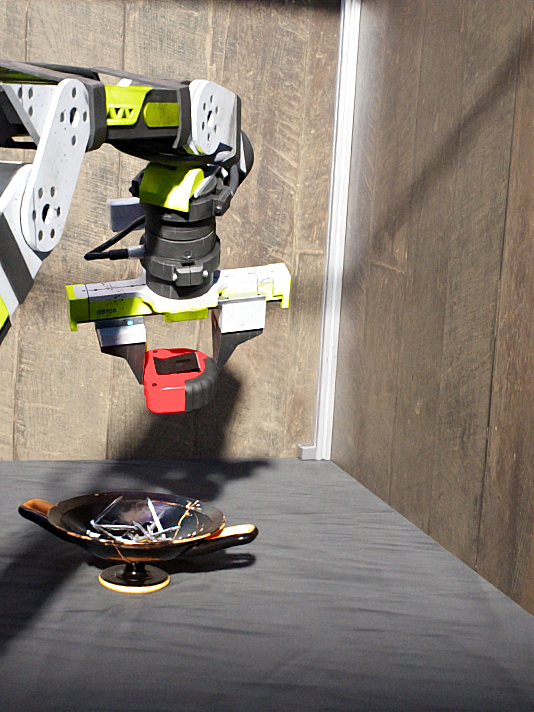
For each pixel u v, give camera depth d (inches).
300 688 35.56
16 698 33.87
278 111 60.12
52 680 35.14
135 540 43.00
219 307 40.60
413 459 52.70
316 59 60.20
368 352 58.02
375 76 57.57
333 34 60.23
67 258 58.52
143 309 40.30
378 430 56.67
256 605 41.98
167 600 41.97
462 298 48.21
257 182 60.42
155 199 37.11
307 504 54.73
